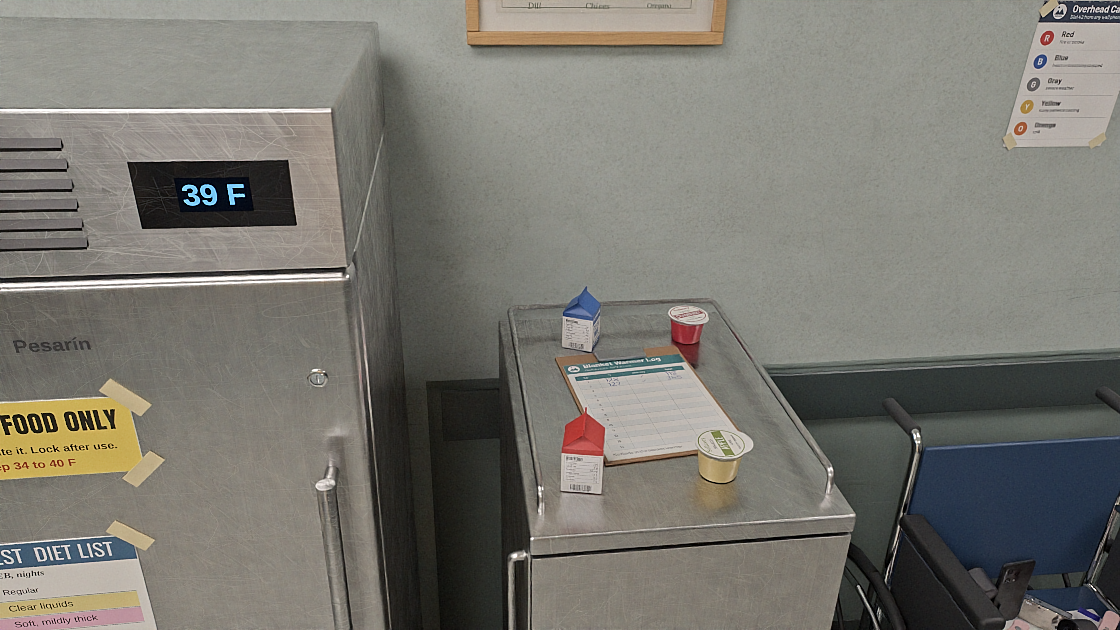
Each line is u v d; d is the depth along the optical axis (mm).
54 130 780
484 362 1760
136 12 1379
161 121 789
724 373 1429
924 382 1913
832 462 2009
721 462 1132
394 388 1406
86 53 1037
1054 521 1750
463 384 1774
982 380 1932
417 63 1471
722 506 1111
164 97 826
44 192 804
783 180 1663
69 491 950
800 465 1197
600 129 1568
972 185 1724
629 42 1480
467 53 1475
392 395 1357
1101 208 1789
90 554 990
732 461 1134
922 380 1910
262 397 929
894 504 2097
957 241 1779
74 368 884
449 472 1874
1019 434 2046
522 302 1708
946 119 1651
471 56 1478
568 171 1596
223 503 985
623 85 1536
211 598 1046
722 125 1596
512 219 1625
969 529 1729
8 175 793
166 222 831
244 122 799
